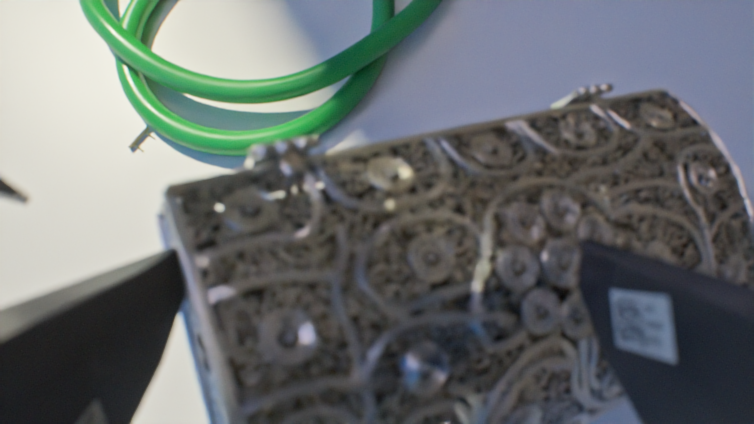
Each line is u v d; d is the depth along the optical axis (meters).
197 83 0.325
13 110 0.346
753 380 0.061
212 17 0.374
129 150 0.337
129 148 0.335
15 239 0.315
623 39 0.374
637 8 0.384
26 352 0.064
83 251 0.313
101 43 0.365
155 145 0.338
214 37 0.368
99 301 0.077
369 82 0.344
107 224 0.319
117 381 0.082
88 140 0.339
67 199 0.324
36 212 0.321
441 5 0.381
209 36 0.369
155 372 0.092
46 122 0.343
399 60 0.364
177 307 0.102
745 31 0.378
